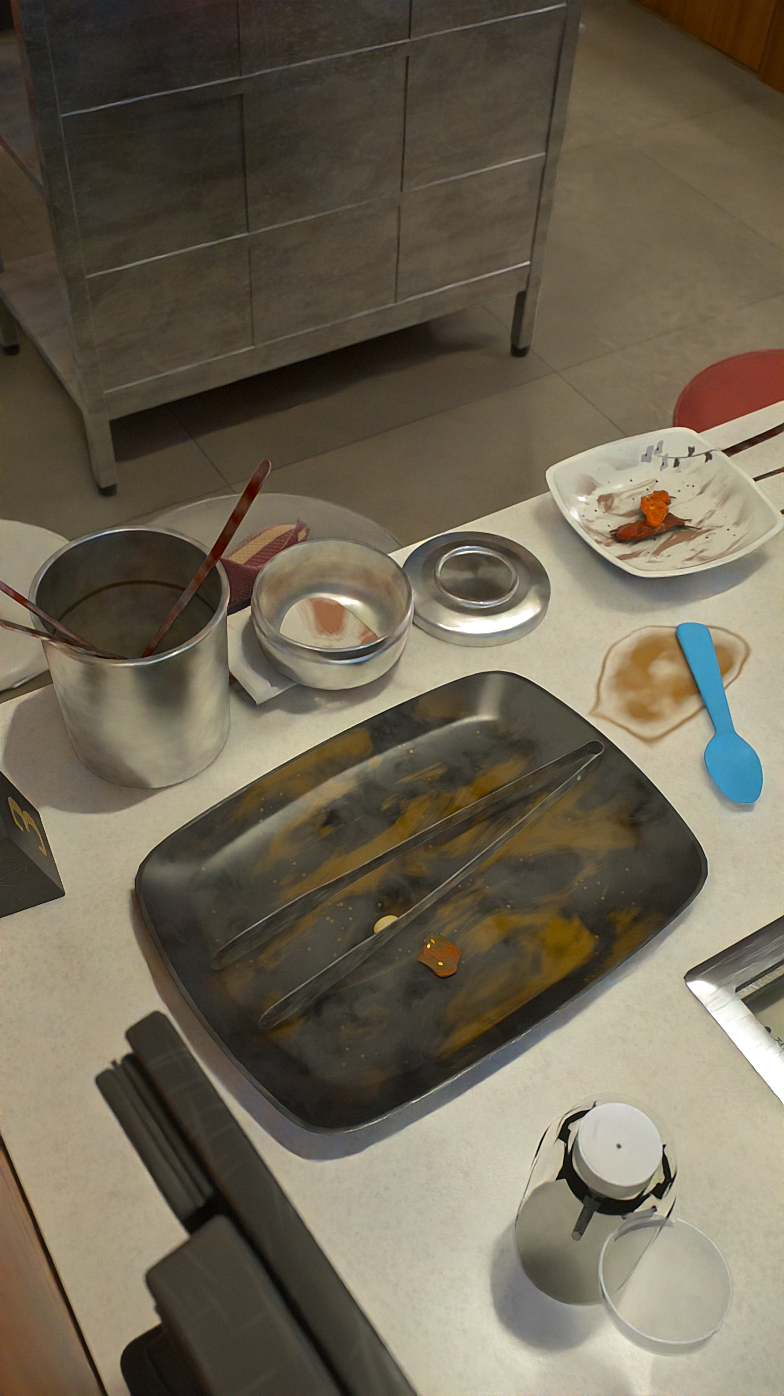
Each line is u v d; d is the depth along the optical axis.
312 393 2.223
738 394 1.496
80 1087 0.641
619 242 2.589
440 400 2.224
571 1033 0.670
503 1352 0.570
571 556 0.909
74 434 2.124
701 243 2.598
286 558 0.822
